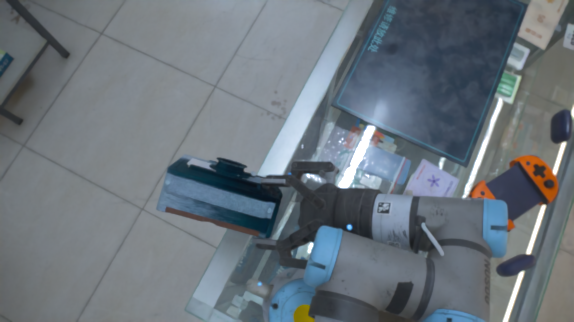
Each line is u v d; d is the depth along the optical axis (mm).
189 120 1771
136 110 1782
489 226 417
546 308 1573
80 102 1791
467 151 775
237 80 1823
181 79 1823
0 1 1930
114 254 1618
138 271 1601
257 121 1772
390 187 759
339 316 365
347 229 475
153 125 1764
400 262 391
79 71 1831
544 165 742
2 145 1735
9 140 1742
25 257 1611
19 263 1605
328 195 520
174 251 1623
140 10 1917
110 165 1715
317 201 514
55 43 1743
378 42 836
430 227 441
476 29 847
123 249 1623
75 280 1590
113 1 1930
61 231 1640
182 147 1738
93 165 1715
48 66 1837
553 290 1591
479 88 810
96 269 1602
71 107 1784
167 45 1868
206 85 1816
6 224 1645
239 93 1806
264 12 1918
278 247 526
